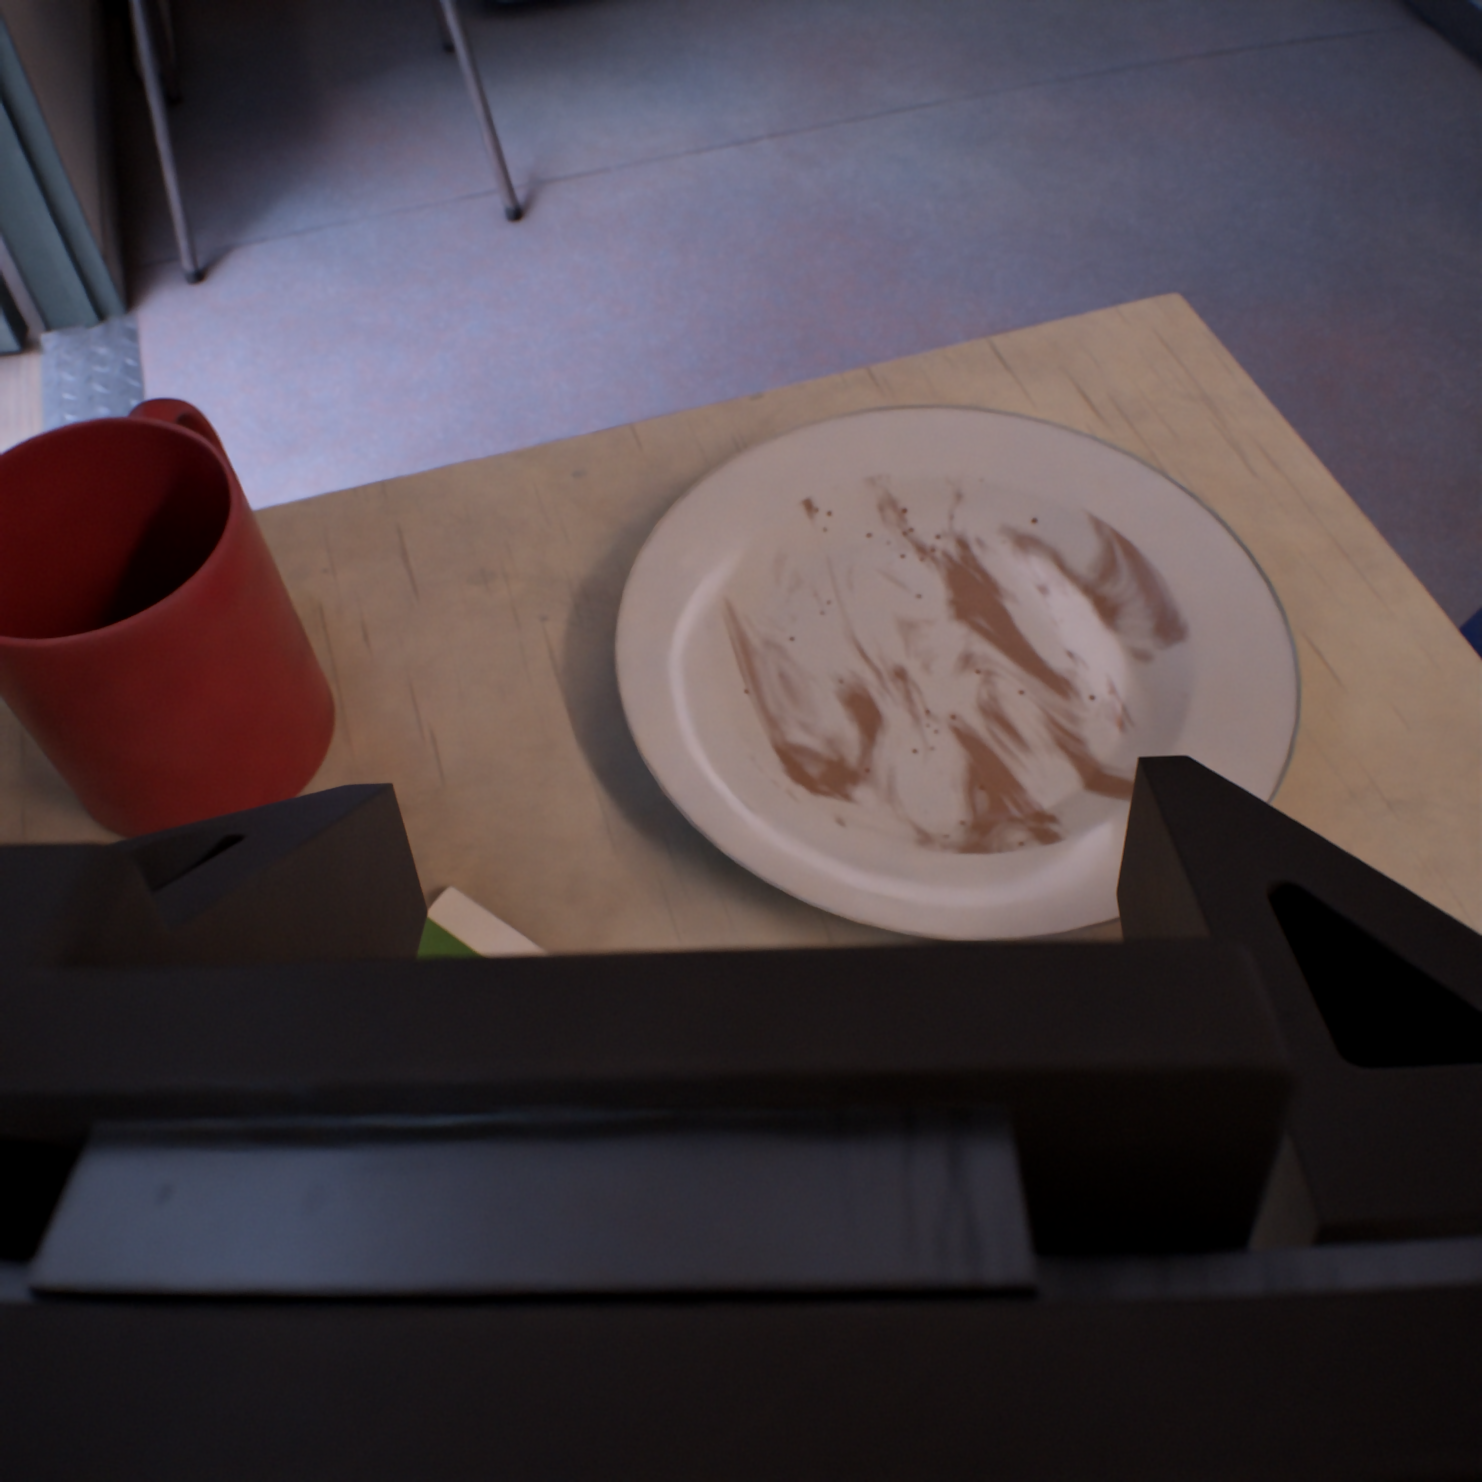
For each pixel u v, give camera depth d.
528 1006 0.059
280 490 1.524
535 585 0.454
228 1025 0.059
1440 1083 0.082
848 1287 0.050
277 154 1.916
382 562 0.462
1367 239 1.753
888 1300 0.051
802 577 0.446
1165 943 0.059
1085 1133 0.057
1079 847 0.372
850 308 1.689
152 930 0.073
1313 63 2.015
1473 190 1.821
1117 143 1.887
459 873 0.390
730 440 0.493
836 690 0.418
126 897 0.070
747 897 0.384
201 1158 0.057
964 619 0.434
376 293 1.726
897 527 0.458
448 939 0.371
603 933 0.378
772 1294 0.051
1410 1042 0.093
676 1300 0.051
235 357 1.659
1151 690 0.413
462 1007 0.059
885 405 0.502
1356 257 1.731
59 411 1.604
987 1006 0.057
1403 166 1.853
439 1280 0.052
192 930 0.077
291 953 0.092
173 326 1.697
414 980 0.061
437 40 2.090
